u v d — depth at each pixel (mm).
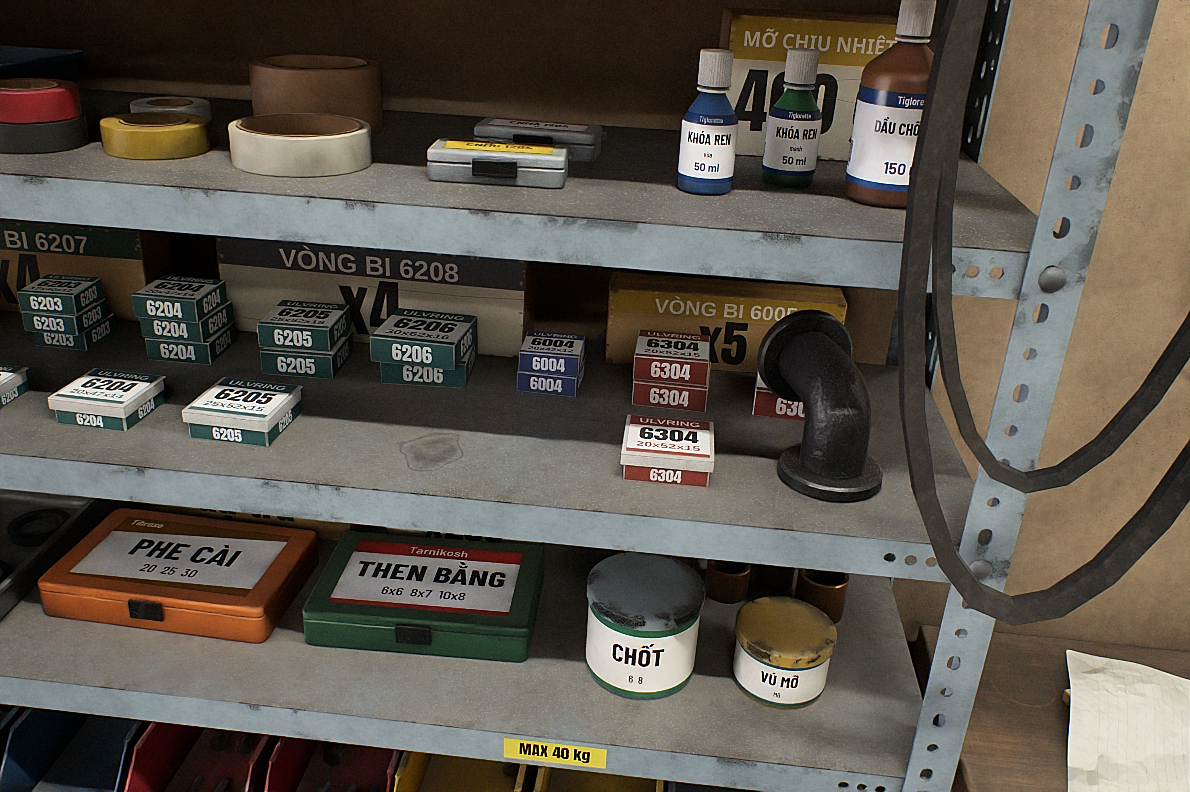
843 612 889
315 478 671
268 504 676
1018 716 908
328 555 927
